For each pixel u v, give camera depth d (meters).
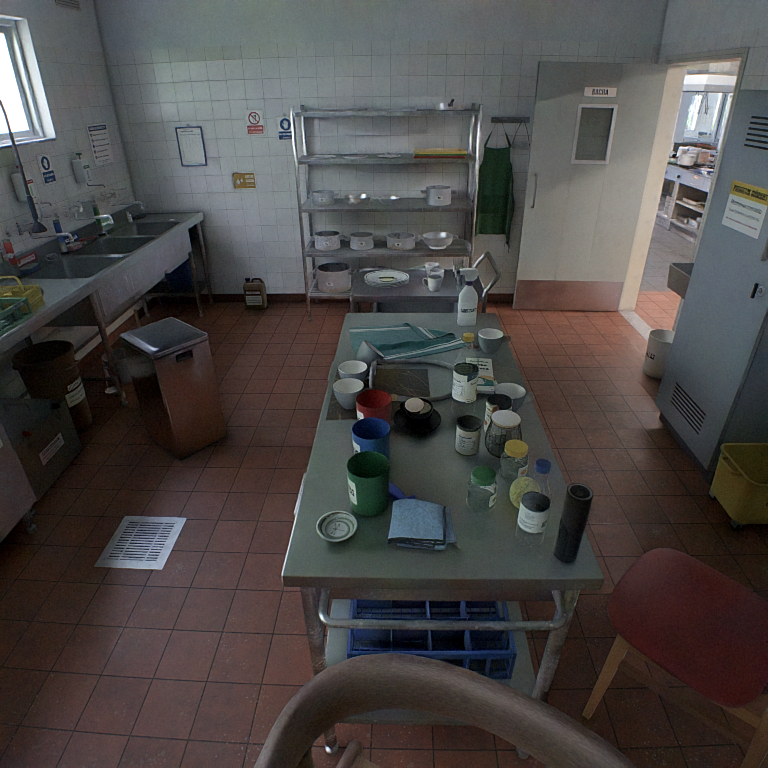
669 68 3.761
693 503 2.522
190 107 4.179
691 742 1.561
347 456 1.454
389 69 4.010
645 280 5.534
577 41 3.865
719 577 1.566
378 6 3.793
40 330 3.352
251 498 2.604
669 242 6.962
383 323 2.277
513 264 4.783
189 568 2.214
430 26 3.851
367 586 1.104
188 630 1.949
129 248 3.886
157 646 1.888
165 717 1.659
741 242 2.301
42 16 3.226
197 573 2.190
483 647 1.621
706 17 3.216
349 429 1.569
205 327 4.514
